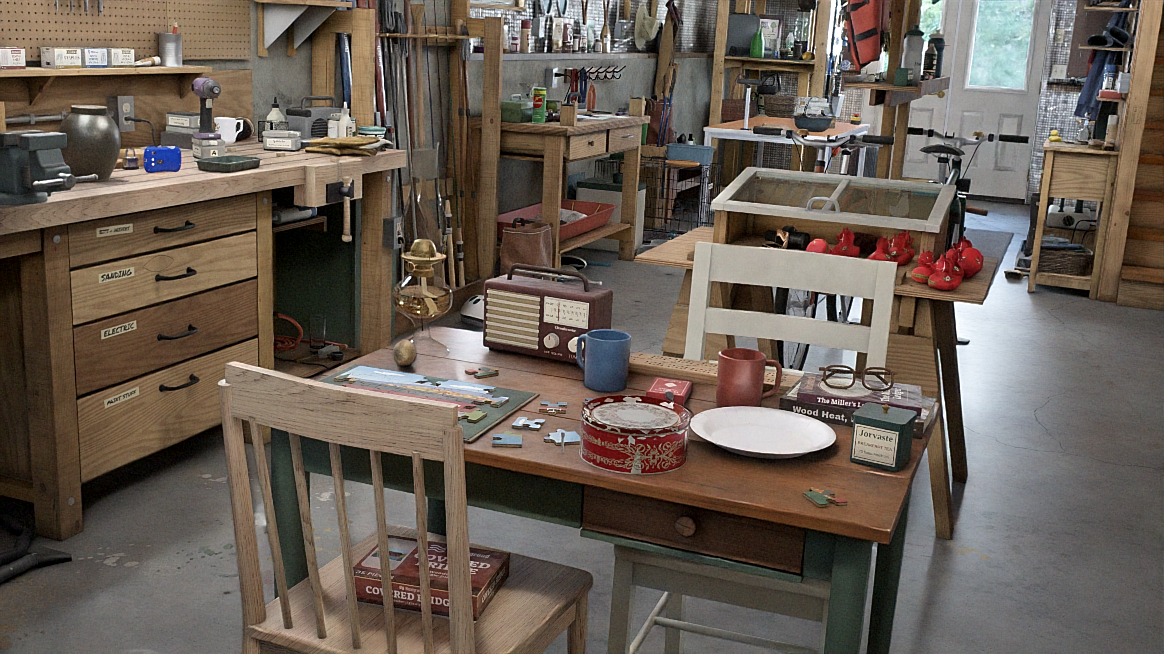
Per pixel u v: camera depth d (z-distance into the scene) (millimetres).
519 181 7025
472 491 1876
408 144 5455
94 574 2952
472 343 2409
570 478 1756
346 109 4534
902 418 1812
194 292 3509
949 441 3862
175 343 3432
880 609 2214
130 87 3993
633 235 7270
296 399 1644
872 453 1816
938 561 3274
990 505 3694
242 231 3679
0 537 3129
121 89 3957
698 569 2122
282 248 4711
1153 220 7040
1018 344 5735
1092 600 3087
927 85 4424
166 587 2905
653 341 5446
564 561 3157
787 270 2439
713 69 10072
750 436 1928
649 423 1773
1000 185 11007
